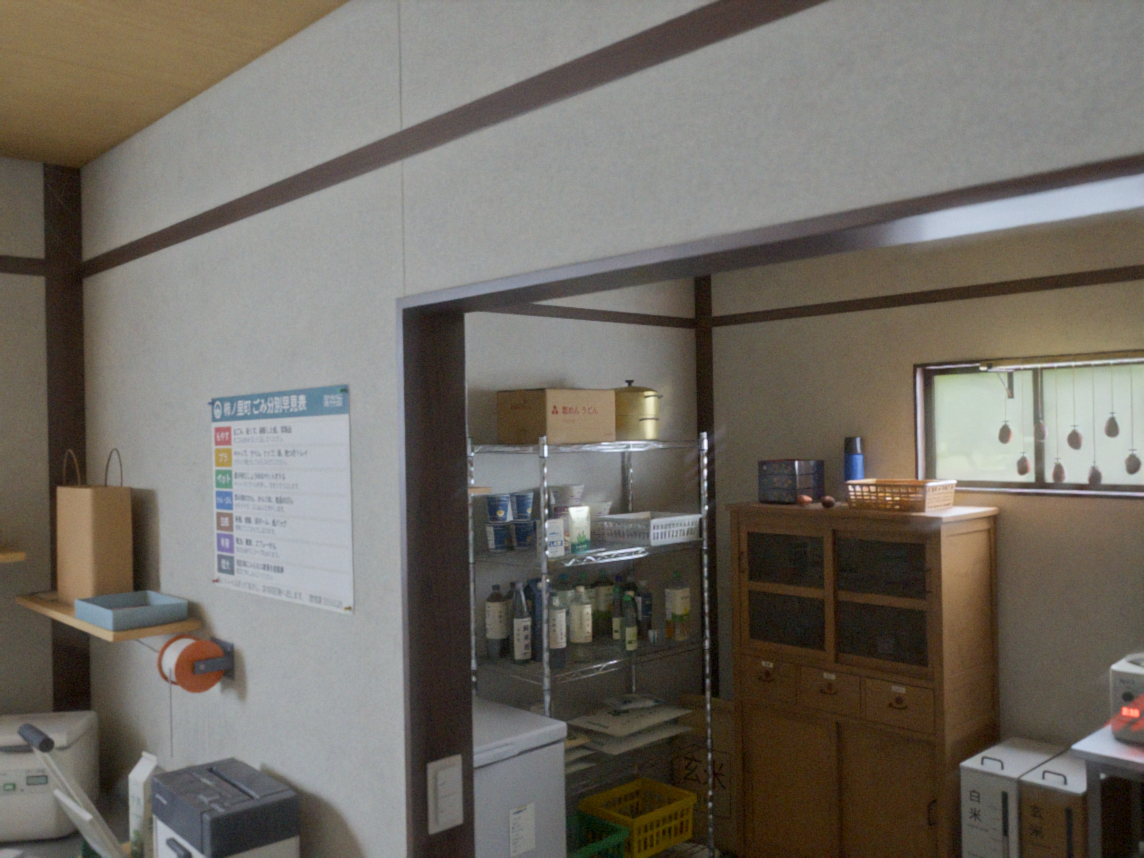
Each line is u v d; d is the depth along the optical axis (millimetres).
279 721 2054
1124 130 881
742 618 4060
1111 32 887
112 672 2771
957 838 3493
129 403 2650
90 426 2878
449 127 1597
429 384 1733
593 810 3983
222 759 2087
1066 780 3168
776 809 3958
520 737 3221
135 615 2238
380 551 1768
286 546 2018
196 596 2350
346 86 1831
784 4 1132
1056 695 3575
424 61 1651
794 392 4363
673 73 1259
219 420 2241
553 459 4139
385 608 1758
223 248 2219
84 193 2890
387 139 1727
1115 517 3425
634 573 4398
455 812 1742
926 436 3977
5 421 2771
